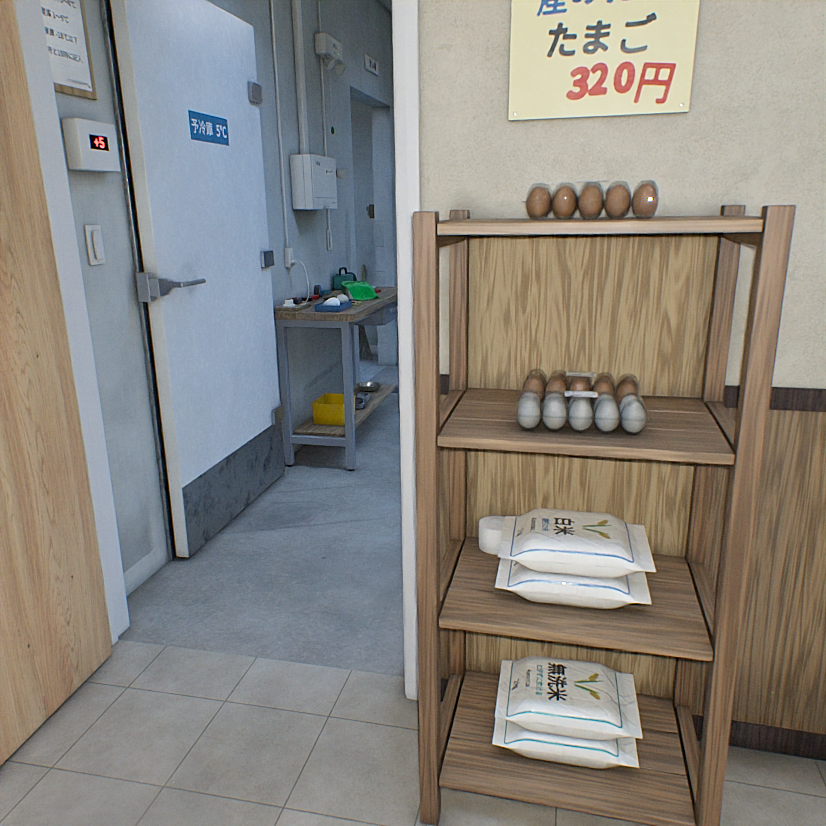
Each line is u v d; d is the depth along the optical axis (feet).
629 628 4.590
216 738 6.028
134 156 7.755
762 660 5.655
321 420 12.480
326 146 13.803
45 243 5.984
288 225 12.198
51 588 6.229
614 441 4.240
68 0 6.881
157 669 6.935
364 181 20.178
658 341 5.143
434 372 4.248
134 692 6.617
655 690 5.890
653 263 5.011
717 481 5.357
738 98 4.669
